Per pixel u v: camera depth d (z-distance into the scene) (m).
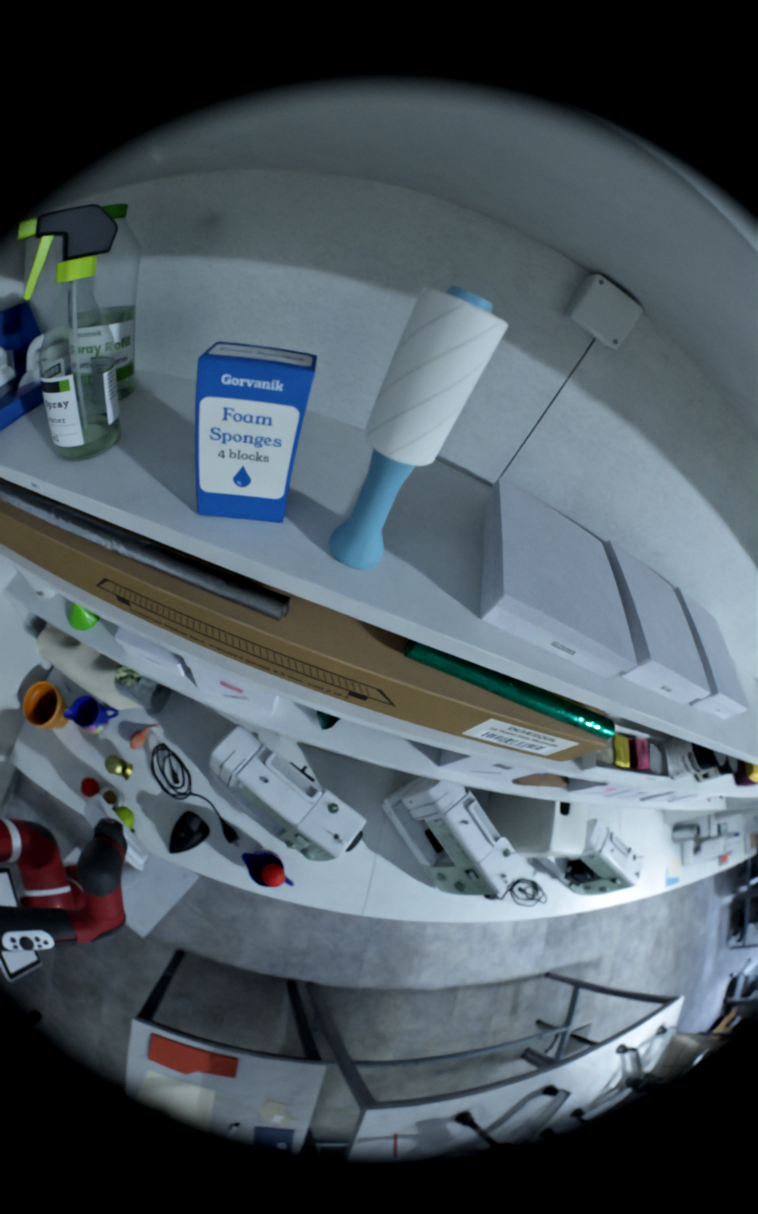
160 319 0.292
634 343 0.239
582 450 0.371
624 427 0.326
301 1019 0.650
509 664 0.285
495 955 1.278
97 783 0.662
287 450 0.216
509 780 0.728
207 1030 0.632
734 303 0.067
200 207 0.162
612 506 0.420
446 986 1.115
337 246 0.225
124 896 0.912
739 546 0.379
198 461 0.206
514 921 1.432
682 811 1.214
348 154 0.096
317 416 0.402
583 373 0.292
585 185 0.056
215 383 0.161
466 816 0.772
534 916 0.877
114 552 0.330
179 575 0.340
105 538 0.320
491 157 0.065
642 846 1.171
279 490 0.245
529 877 0.967
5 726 0.564
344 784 0.982
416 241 0.213
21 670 0.629
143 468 0.255
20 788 0.918
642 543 0.450
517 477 0.430
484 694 0.423
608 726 0.436
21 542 0.332
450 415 0.169
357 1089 0.294
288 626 0.379
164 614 0.387
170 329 0.308
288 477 0.236
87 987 0.501
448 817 0.759
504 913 0.865
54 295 0.206
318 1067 0.383
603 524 0.448
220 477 0.223
